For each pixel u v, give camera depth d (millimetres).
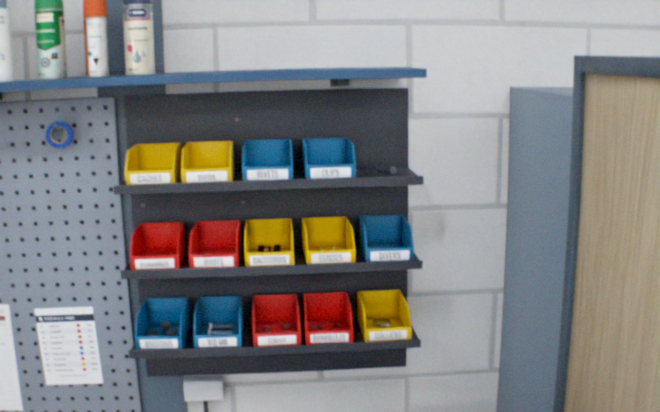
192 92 1682
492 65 1723
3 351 1759
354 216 1761
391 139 1728
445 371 1886
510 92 1730
